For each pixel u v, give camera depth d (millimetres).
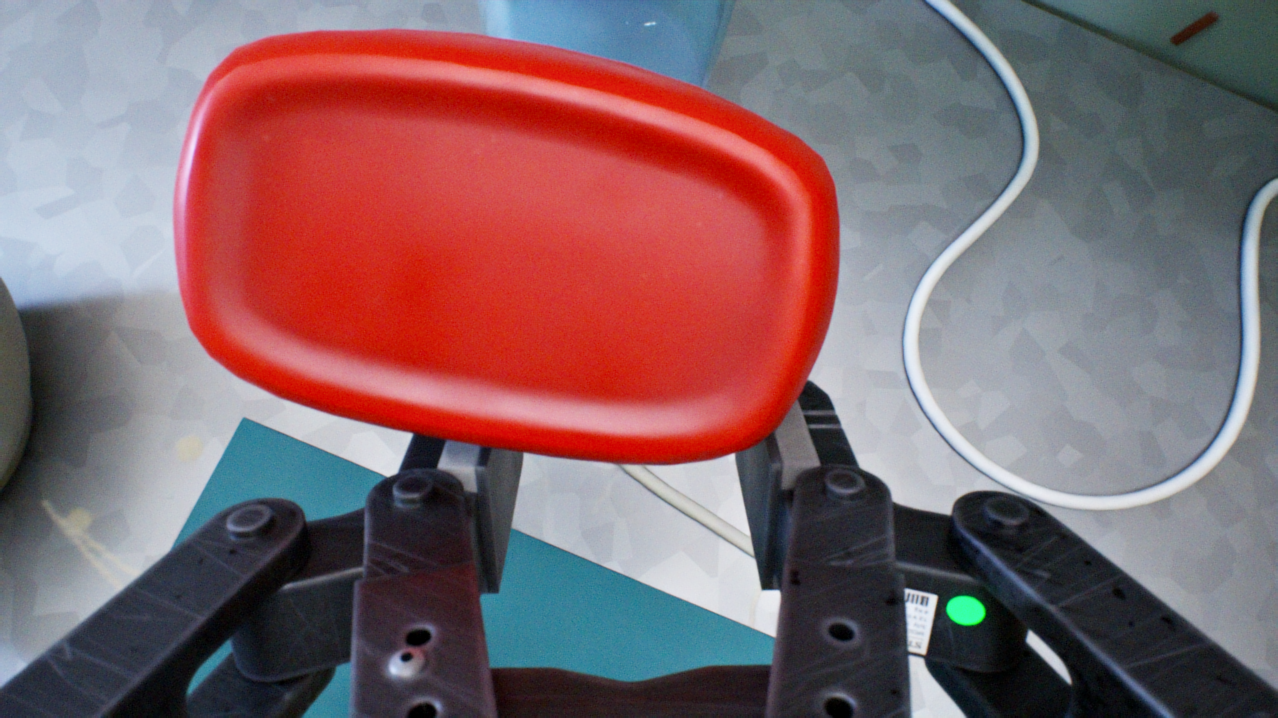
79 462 334
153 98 376
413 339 102
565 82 96
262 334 102
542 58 97
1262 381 391
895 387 373
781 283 100
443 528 103
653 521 349
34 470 332
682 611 339
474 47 97
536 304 101
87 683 82
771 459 117
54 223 357
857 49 416
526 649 330
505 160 98
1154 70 430
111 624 89
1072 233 401
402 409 103
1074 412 378
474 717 72
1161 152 418
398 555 99
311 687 109
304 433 345
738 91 404
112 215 360
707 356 103
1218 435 379
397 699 74
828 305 106
